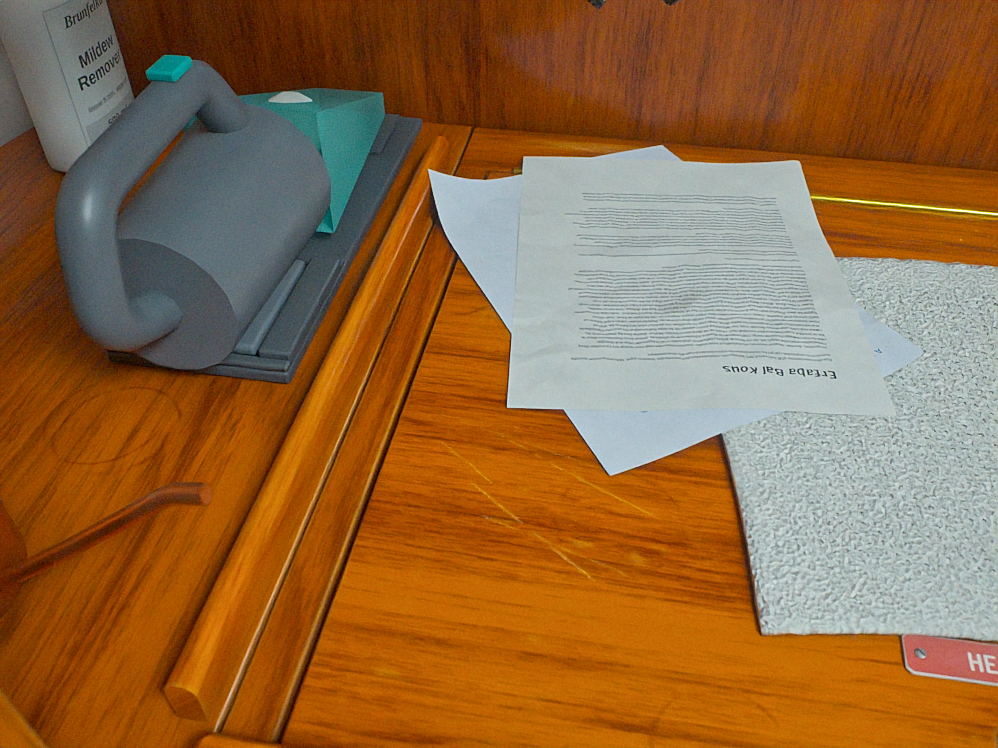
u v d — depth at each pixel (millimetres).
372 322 532
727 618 398
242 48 743
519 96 729
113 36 683
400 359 529
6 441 481
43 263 604
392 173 673
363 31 715
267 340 513
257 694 372
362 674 379
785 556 416
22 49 621
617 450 472
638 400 499
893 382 507
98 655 385
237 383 514
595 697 370
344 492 453
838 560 415
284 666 381
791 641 389
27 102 654
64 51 631
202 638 360
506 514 442
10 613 401
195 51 753
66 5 622
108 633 393
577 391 506
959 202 658
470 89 732
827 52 660
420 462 468
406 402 502
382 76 738
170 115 434
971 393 500
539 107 732
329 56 734
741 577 414
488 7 684
